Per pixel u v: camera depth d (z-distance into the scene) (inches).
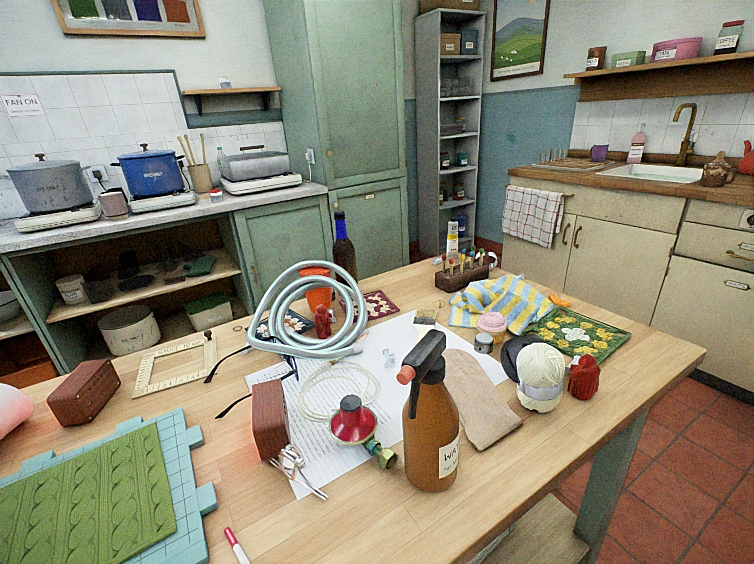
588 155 93.63
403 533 16.71
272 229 81.74
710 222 58.52
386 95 85.16
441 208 123.23
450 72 119.35
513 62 104.68
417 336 30.83
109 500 18.48
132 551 16.20
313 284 32.78
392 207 96.84
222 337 32.91
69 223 65.25
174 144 86.67
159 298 95.45
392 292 38.58
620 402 22.81
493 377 25.62
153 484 19.14
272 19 84.17
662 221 64.14
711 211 58.02
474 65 114.06
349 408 20.19
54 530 17.30
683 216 61.91
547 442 20.56
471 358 27.46
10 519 17.94
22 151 73.61
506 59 106.28
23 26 68.28
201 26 81.16
